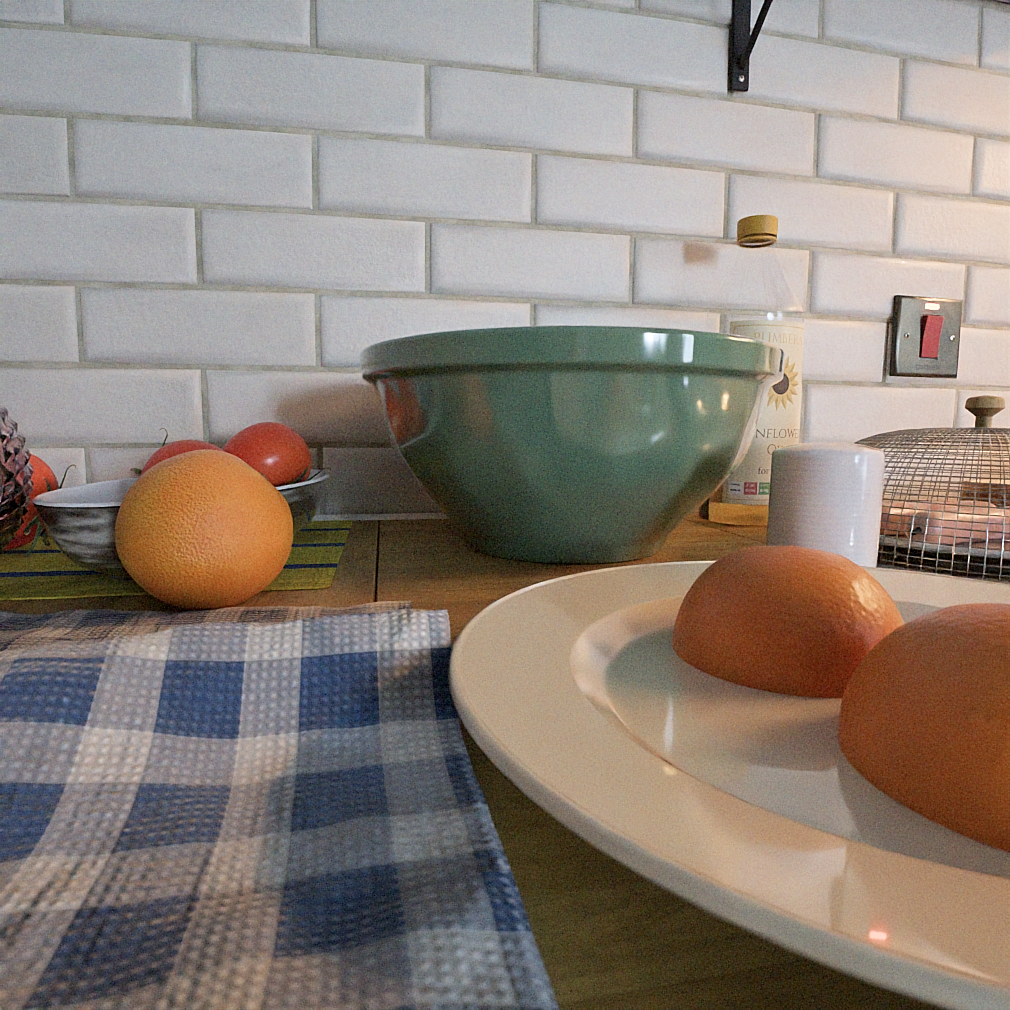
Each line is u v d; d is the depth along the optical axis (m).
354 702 0.170
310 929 0.103
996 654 0.124
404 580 0.357
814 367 0.666
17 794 0.128
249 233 0.547
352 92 0.549
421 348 0.342
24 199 0.514
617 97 0.593
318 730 0.162
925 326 0.673
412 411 0.372
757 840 0.100
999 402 0.416
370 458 0.589
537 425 0.335
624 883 0.118
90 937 0.101
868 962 0.072
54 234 0.518
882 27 0.636
